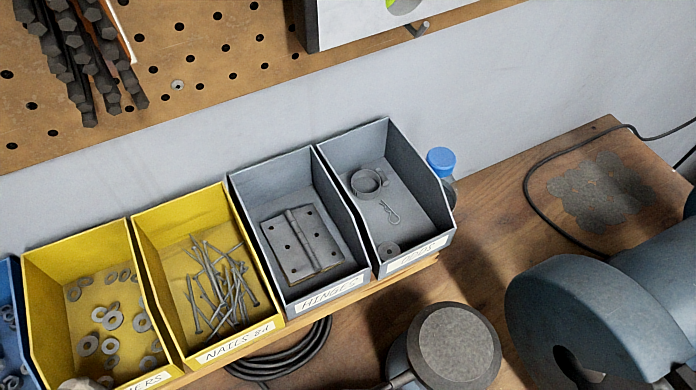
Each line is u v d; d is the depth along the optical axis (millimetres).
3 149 303
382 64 449
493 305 617
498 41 508
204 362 401
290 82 411
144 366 396
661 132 1060
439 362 436
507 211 701
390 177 527
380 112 506
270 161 454
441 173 497
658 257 453
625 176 738
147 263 392
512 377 566
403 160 498
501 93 595
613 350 378
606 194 720
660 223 692
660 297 430
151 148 394
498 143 704
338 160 504
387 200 509
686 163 1437
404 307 614
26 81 276
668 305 425
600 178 736
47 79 281
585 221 691
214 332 413
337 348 583
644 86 802
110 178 398
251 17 314
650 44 689
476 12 416
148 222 432
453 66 504
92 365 408
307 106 444
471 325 456
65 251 414
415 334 455
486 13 423
